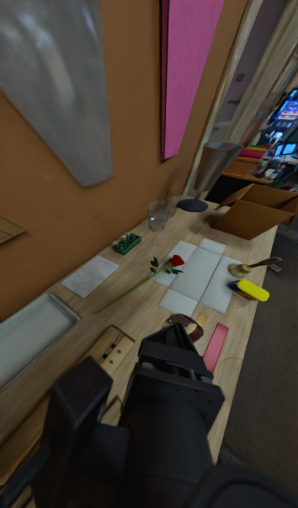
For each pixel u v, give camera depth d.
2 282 0.297
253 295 0.359
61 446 0.061
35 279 0.368
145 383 0.092
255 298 0.360
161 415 0.081
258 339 0.997
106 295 0.399
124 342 0.305
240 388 0.825
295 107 1.860
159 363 0.111
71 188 0.279
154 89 0.279
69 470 0.062
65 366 0.292
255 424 0.733
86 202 0.332
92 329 0.340
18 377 0.279
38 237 0.293
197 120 0.476
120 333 0.317
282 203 0.534
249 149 1.289
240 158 1.286
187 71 0.292
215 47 0.330
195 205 0.730
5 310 0.357
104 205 0.389
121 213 0.485
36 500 0.075
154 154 0.414
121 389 0.270
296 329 1.044
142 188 0.486
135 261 0.485
